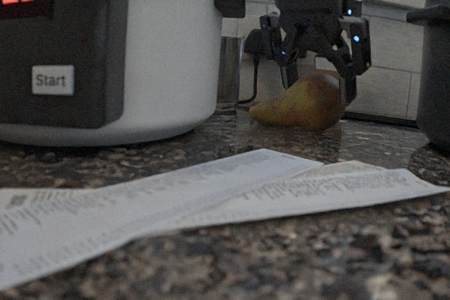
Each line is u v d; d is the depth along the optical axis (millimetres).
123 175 238
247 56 665
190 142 339
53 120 223
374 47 651
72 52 210
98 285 120
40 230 149
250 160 291
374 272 138
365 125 511
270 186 229
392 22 635
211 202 197
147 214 177
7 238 138
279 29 445
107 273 129
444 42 326
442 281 128
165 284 126
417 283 128
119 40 235
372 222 187
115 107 243
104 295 115
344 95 400
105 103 224
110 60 223
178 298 119
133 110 272
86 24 205
